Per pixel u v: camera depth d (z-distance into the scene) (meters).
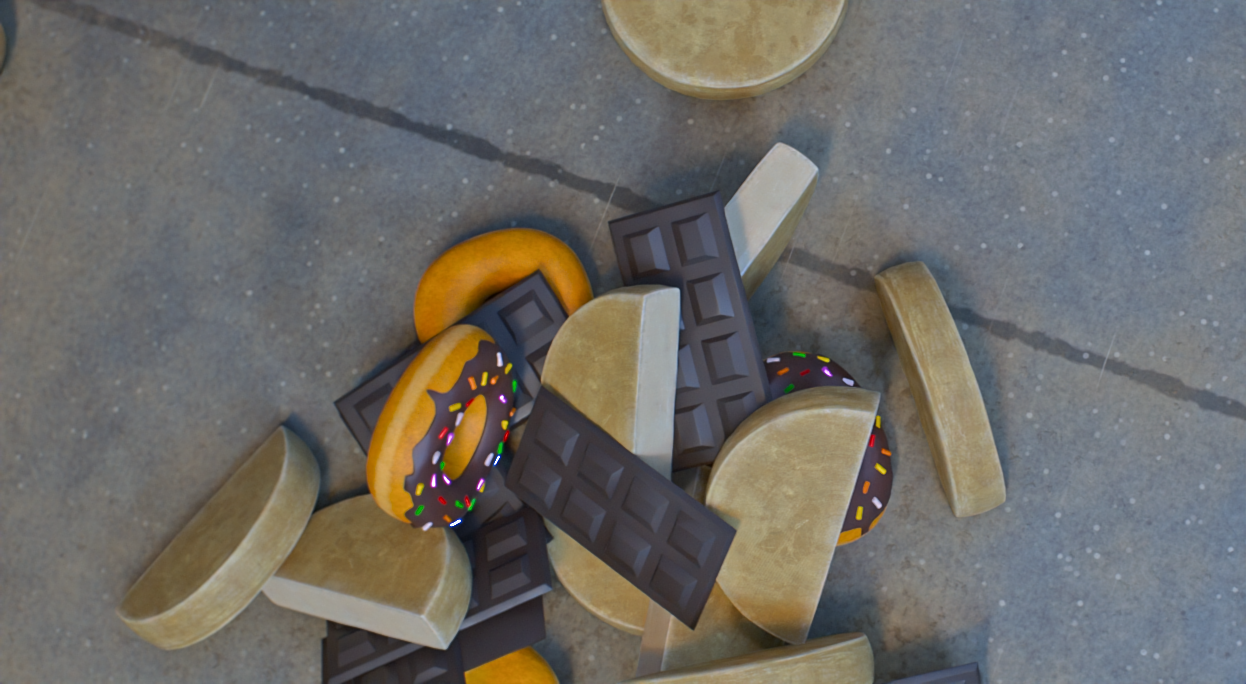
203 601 1.156
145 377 1.246
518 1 1.298
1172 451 1.246
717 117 1.284
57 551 1.223
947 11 1.300
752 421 1.136
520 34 1.294
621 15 1.264
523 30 1.294
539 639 1.142
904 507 1.237
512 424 1.207
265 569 1.166
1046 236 1.272
